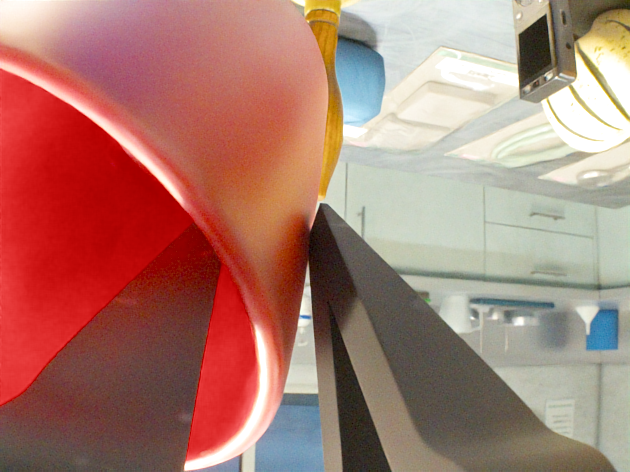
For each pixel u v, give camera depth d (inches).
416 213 87.42
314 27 11.08
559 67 10.56
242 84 4.13
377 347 3.45
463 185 91.21
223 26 4.46
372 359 3.50
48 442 2.06
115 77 3.14
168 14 4.05
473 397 3.20
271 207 3.83
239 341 5.47
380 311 3.67
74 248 6.79
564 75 10.57
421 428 2.93
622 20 14.11
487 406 3.16
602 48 13.81
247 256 3.40
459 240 89.47
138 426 2.44
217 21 4.44
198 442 4.96
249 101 4.09
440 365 3.37
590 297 95.55
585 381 123.82
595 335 114.82
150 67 3.41
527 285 90.84
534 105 21.90
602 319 114.56
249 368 4.81
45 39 3.08
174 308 3.26
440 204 89.16
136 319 3.11
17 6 3.36
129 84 3.17
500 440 2.89
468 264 89.45
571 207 99.04
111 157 7.53
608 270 97.22
